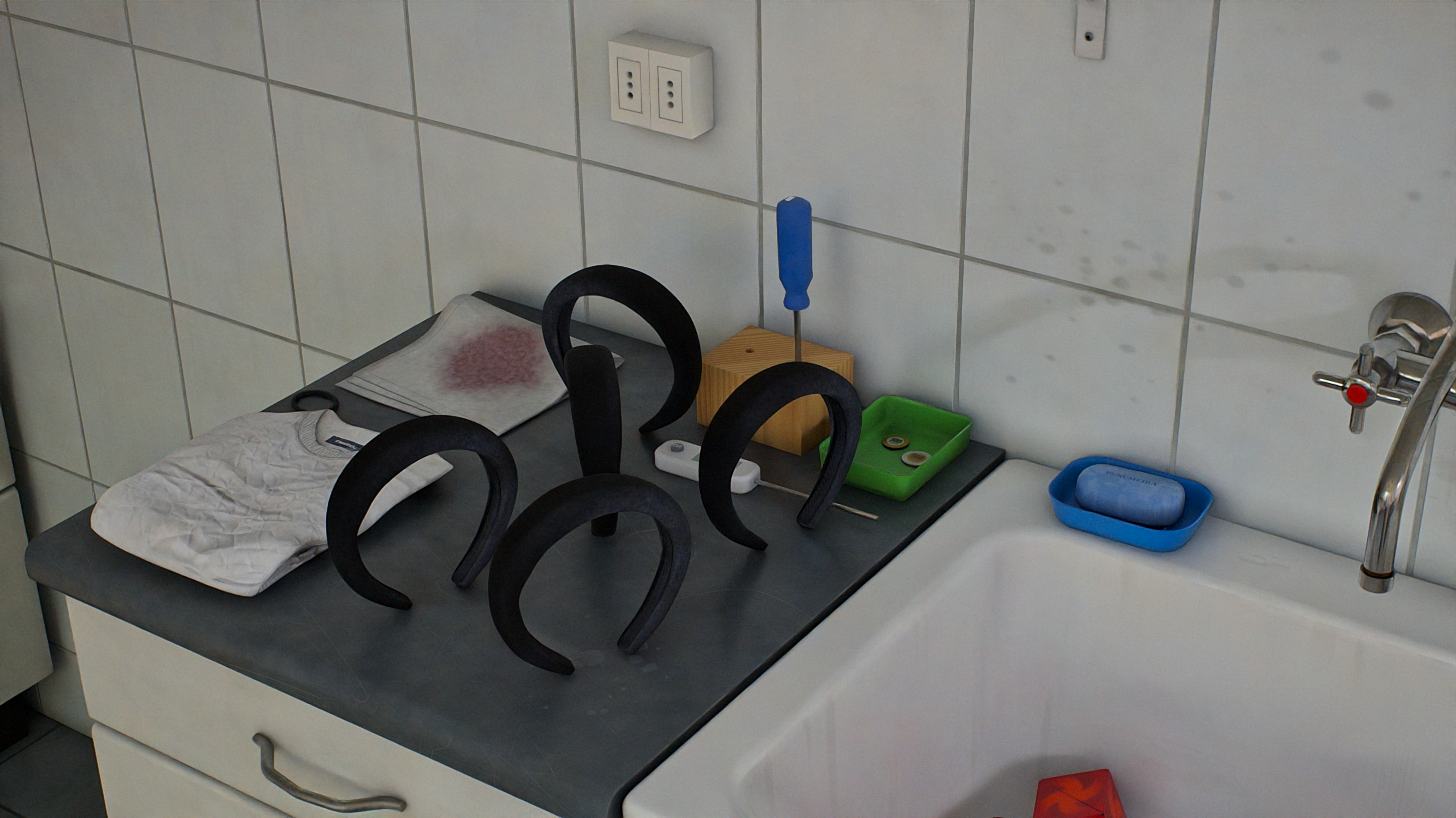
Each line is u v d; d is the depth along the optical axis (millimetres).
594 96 1967
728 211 1931
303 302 2324
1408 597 1649
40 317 2623
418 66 2080
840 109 1815
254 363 2417
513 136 2045
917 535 1753
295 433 1854
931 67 1747
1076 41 1657
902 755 1678
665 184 1962
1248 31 1578
